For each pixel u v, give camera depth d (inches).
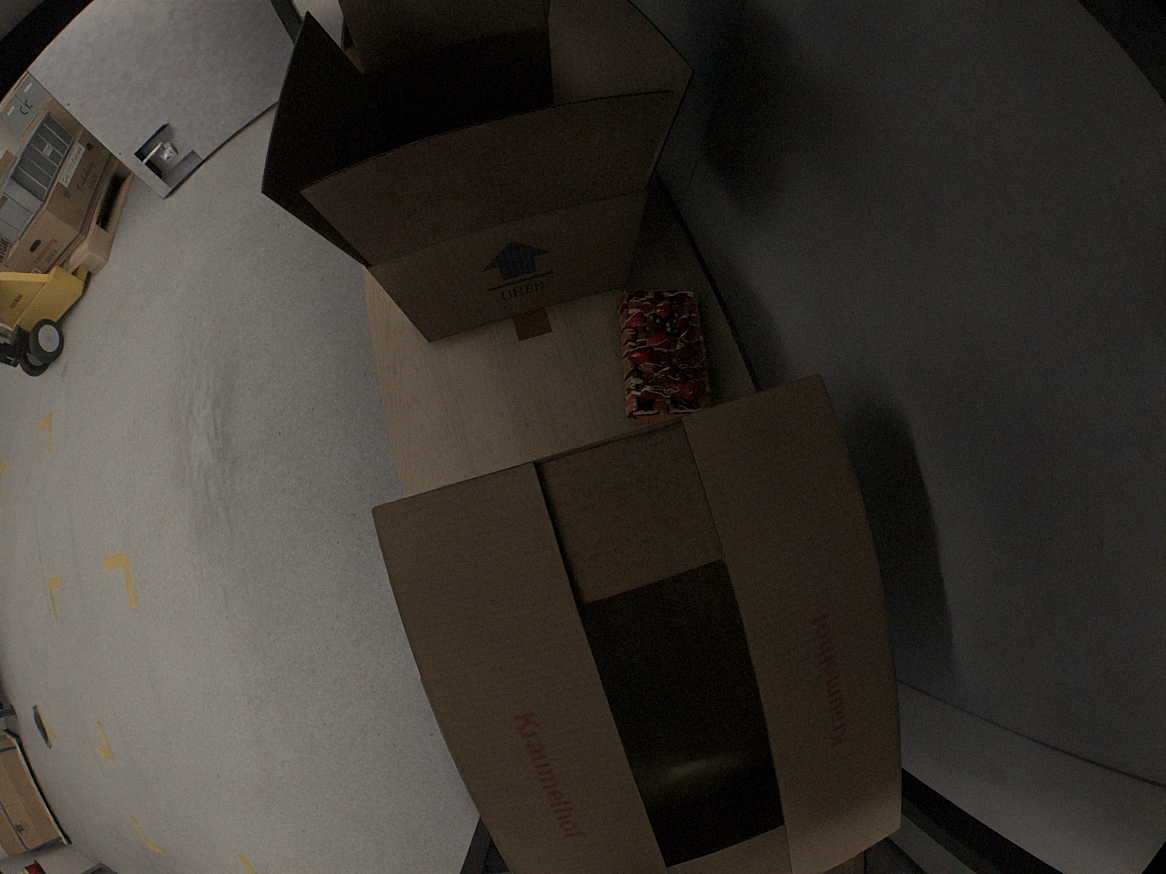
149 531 29.89
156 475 30.95
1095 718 4.95
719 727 19.57
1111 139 2.95
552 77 22.75
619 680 20.28
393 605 29.00
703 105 23.06
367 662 28.13
